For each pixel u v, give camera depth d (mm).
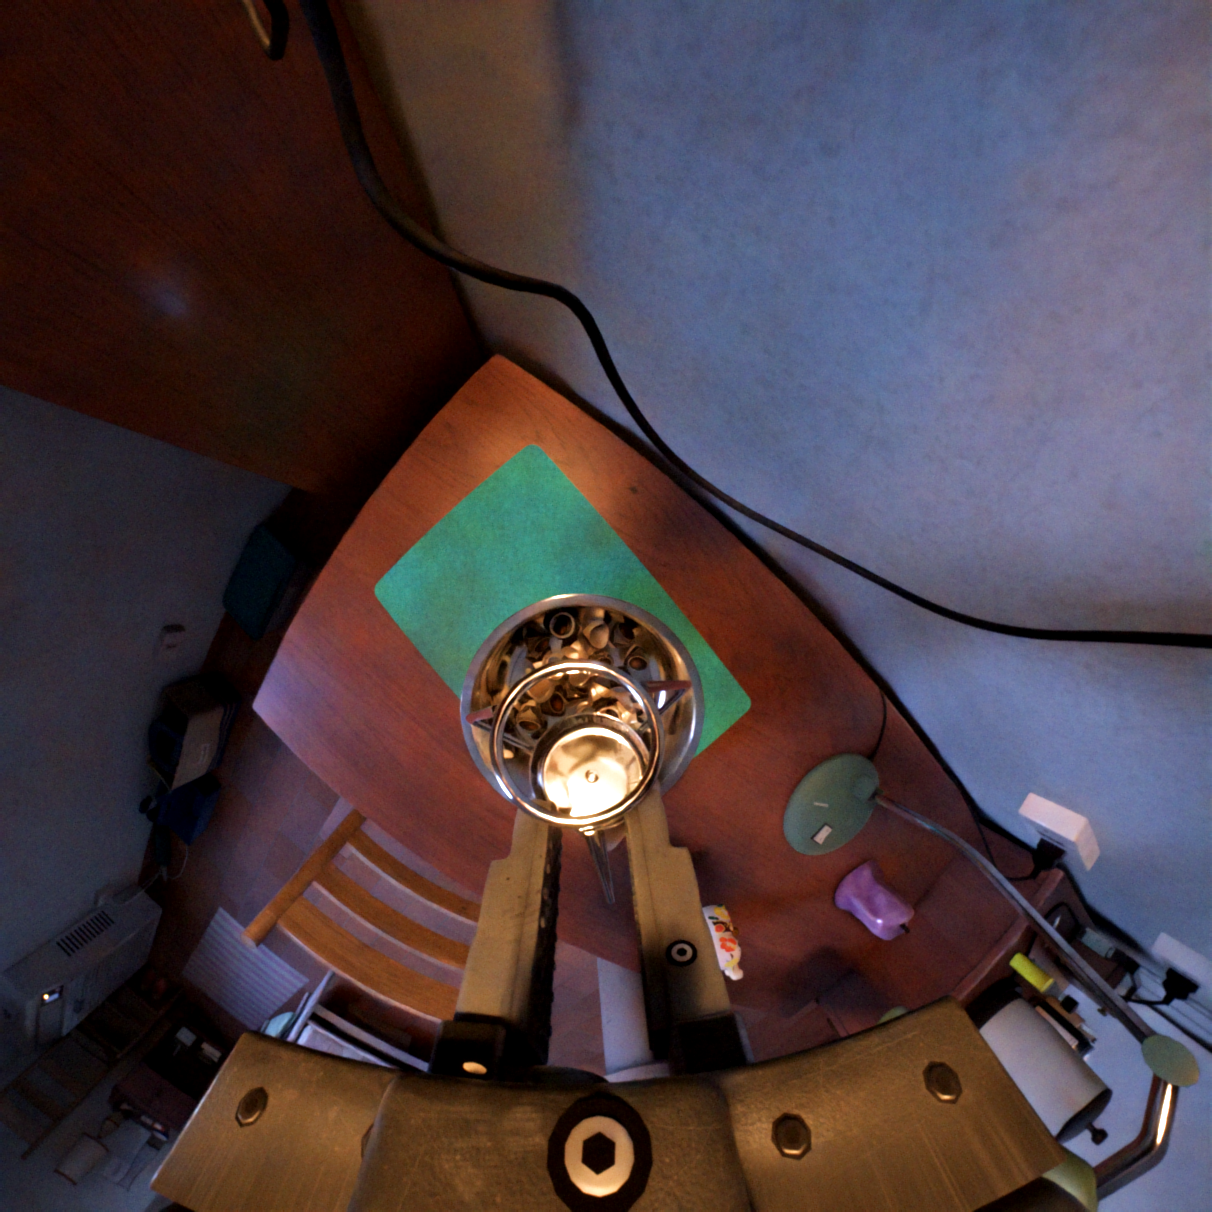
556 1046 1306
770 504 334
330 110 95
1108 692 131
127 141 52
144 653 726
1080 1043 242
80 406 98
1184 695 88
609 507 405
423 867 1193
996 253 61
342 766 407
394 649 402
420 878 605
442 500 394
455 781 416
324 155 112
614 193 133
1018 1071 216
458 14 66
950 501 161
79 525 413
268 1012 1215
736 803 436
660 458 421
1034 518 119
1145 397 53
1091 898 320
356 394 301
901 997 393
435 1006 379
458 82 96
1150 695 106
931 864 476
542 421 394
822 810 419
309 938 357
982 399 104
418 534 395
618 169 118
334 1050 869
